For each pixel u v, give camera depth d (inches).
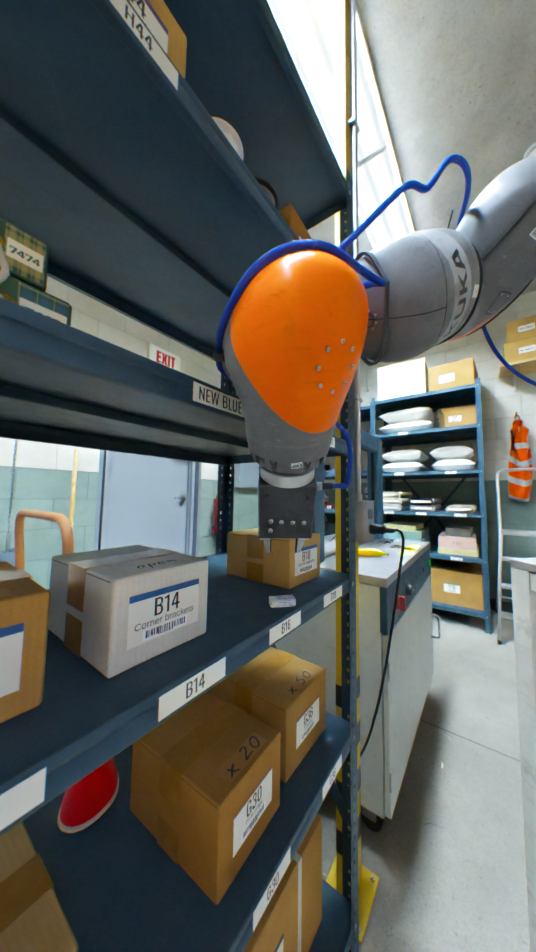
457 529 98.33
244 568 25.43
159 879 15.39
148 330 102.39
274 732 19.34
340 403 11.50
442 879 30.76
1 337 7.51
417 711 45.50
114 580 11.70
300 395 10.14
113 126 14.34
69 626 13.71
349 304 9.25
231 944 13.18
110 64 12.27
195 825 15.49
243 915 14.10
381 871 31.37
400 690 37.50
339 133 35.31
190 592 14.50
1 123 13.82
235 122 24.36
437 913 28.25
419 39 47.79
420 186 11.84
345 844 25.71
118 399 15.43
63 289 81.65
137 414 18.29
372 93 52.12
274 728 21.34
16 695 9.40
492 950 25.97
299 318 8.66
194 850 15.40
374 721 30.63
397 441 123.05
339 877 28.88
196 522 117.10
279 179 28.71
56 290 80.27
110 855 16.39
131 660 12.05
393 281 12.15
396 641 36.75
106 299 26.22
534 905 19.80
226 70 21.38
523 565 21.12
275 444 11.58
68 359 8.72
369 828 35.32
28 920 11.11
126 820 18.15
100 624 11.95
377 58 49.91
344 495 28.16
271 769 18.38
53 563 15.59
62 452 80.06
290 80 21.04
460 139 61.08
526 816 20.48
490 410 110.50
